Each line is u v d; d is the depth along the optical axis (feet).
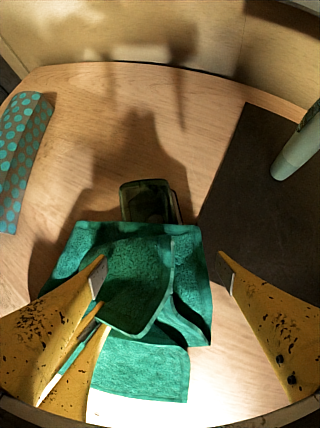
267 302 0.169
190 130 0.667
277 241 0.510
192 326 0.366
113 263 0.388
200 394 0.416
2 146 0.593
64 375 0.221
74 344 0.276
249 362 0.425
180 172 0.625
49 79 0.981
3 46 0.912
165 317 0.355
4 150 0.594
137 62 0.918
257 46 0.531
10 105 0.650
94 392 0.454
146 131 0.694
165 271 0.333
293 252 0.491
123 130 0.714
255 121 0.634
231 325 0.471
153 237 0.375
